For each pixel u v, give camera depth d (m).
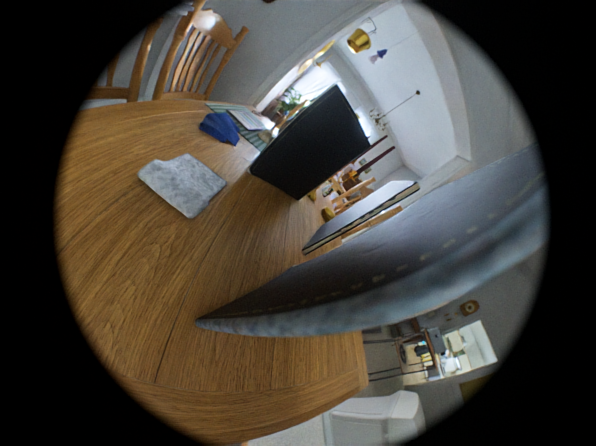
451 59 0.522
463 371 2.341
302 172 0.442
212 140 0.329
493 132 0.813
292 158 0.392
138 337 0.070
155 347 0.077
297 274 0.168
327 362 0.222
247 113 0.651
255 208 0.333
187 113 0.291
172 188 0.167
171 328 0.101
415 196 1.599
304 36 0.611
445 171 1.392
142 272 0.106
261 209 0.349
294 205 0.505
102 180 0.094
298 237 0.412
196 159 0.248
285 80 0.916
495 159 1.015
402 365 0.778
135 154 0.145
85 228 0.067
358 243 0.158
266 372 0.141
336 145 0.382
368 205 0.349
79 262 0.053
